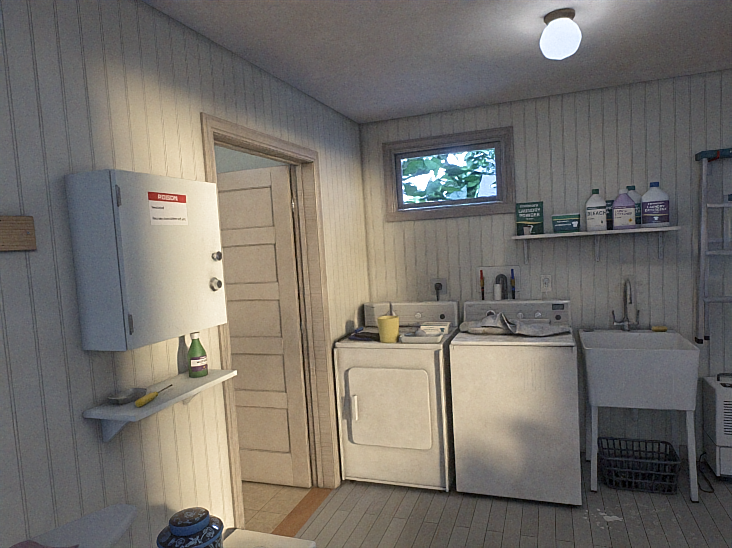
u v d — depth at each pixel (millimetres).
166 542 1527
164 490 1795
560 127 3336
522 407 2800
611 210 3195
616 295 3310
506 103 3438
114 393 1605
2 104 1303
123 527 1280
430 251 3709
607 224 3209
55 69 1448
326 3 1877
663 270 3204
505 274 3533
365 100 3195
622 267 3283
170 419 1835
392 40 2262
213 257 1791
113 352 1606
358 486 3173
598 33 2329
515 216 3483
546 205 3408
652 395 2761
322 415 3145
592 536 2510
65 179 1462
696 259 3137
